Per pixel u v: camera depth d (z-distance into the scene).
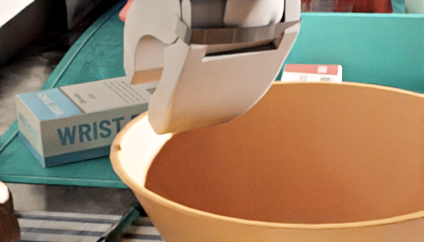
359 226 0.635
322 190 0.869
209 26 0.676
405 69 1.144
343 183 0.864
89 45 1.367
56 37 1.409
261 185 0.868
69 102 1.029
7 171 0.997
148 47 0.744
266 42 0.714
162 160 0.816
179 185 0.825
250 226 0.640
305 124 0.876
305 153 0.874
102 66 1.284
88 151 1.012
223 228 0.657
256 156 0.870
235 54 0.703
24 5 1.374
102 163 1.008
